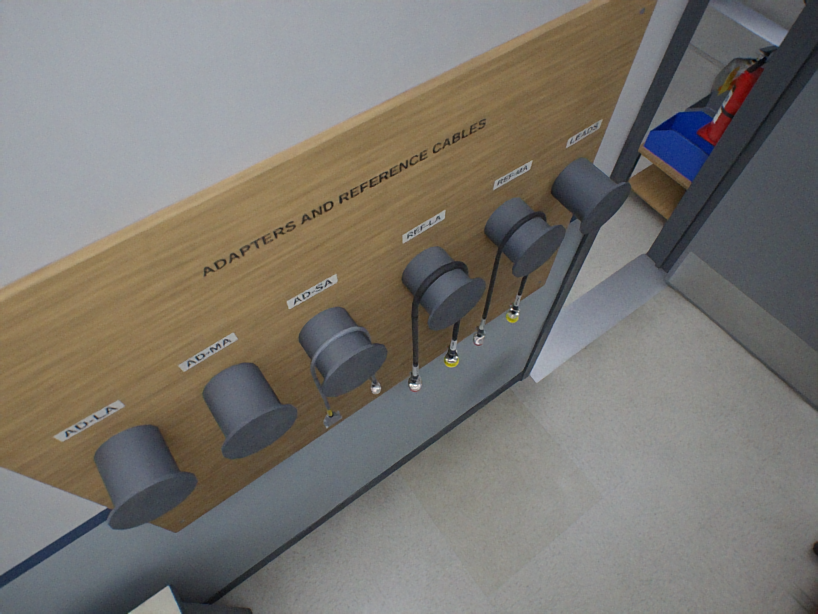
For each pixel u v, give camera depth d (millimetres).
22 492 832
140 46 472
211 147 589
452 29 678
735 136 2088
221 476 1197
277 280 803
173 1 461
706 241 2397
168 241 624
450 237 1035
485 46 737
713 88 3346
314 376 968
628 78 1045
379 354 948
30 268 563
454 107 761
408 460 2293
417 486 2252
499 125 861
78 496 903
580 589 2069
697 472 2284
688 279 2601
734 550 2137
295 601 2046
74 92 466
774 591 2067
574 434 2361
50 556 1031
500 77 774
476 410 2393
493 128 857
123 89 489
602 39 861
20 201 506
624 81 1005
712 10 3859
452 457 2311
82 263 575
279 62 565
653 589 2069
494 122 847
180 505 1177
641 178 2932
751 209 2139
